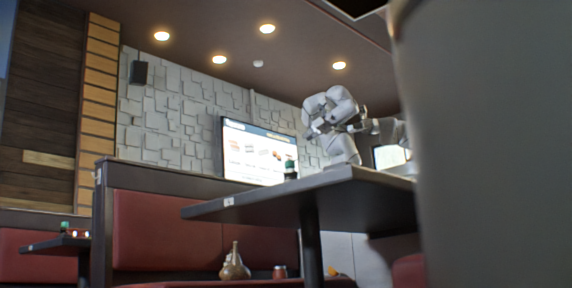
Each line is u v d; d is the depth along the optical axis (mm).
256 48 5446
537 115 352
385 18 4974
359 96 7000
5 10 3851
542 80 354
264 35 5185
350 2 4158
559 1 359
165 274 2427
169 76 5498
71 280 3551
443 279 419
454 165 409
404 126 2470
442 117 428
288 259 3070
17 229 3351
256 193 1668
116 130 4405
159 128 5217
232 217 1941
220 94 6053
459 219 399
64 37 4239
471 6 408
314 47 5515
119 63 4618
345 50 5631
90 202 4010
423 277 1196
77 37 4340
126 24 4764
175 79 5555
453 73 418
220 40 5219
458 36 416
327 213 2011
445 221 418
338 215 2088
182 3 4505
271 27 5020
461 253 394
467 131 399
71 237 2618
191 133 5533
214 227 2680
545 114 348
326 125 2183
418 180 480
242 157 5916
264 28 5030
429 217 449
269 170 6228
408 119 503
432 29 446
